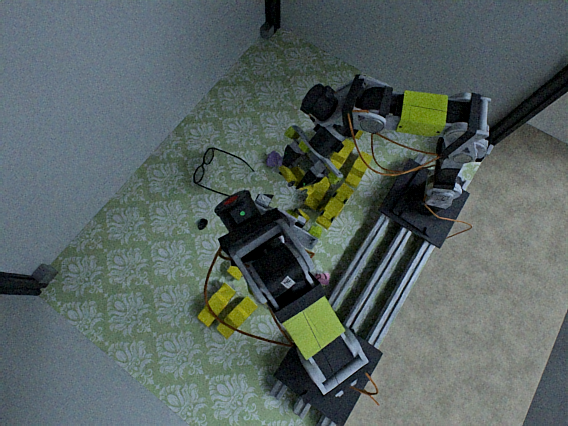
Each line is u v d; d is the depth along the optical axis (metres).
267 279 0.361
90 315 0.837
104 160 0.828
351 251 0.894
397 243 0.871
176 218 0.920
